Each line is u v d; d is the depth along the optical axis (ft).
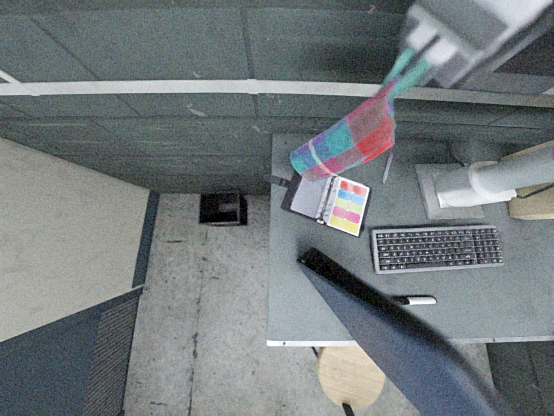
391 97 0.355
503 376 2.833
